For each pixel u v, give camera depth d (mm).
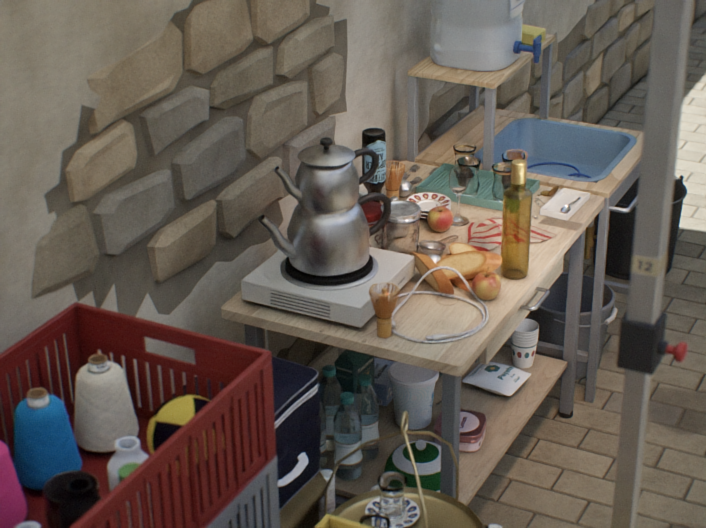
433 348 2705
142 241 2730
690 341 3949
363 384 3050
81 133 2481
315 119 3298
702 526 3183
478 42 3432
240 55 2925
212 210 2914
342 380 3195
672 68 1771
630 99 5768
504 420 3273
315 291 2802
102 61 2464
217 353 2294
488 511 3242
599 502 3272
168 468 2041
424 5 3694
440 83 3920
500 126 3789
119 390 2302
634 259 1911
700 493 3297
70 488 2025
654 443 3491
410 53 3673
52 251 2439
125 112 2557
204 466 2131
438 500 2748
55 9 2322
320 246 2780
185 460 2074
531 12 4493
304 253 2803
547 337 3713
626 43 5622
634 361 1973
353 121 3435
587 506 3263
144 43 2563
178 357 2921
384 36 3497
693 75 6036
